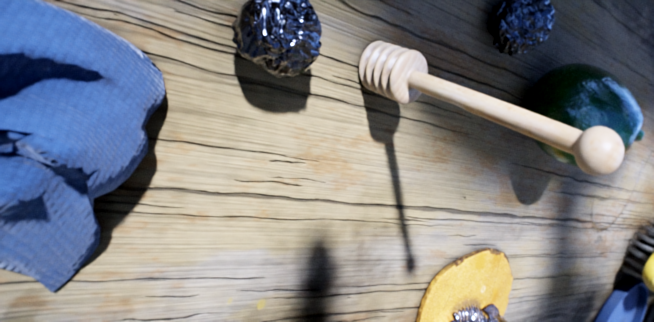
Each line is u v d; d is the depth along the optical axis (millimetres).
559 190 339
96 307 164
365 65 195
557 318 416
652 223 474
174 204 169
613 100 234
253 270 200
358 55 196
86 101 129
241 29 143
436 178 252
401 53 183
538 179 316
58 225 136
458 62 233
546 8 220
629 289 478
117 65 134
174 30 150
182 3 149
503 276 318
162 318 181
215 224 182
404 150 231
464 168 264
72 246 146
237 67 166
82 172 122
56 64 120
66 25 122
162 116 157
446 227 272
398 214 244
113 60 133
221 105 168
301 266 215
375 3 192
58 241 141
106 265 161
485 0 230
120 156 137
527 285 358
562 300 410
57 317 157
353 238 230
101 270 161
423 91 174
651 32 345
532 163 305
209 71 161
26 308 150
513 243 324
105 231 158
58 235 139
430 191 253
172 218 171
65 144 115
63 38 121
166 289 178
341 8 184
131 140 140
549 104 248
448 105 239
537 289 371
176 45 152
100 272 161
